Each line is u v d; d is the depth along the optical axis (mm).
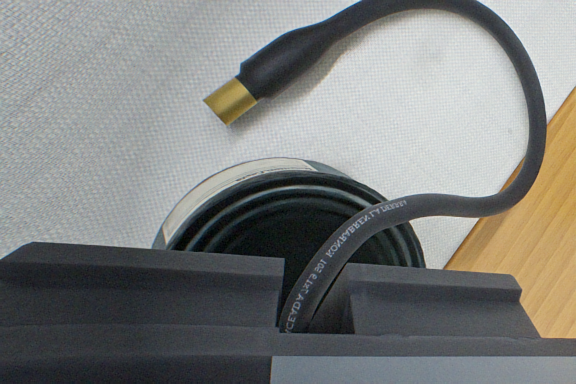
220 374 52
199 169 177
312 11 182
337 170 194
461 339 64
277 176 162
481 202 196
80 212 163
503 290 82
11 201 157
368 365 56
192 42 165
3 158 154
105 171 163
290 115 188
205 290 66
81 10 152
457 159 232
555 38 241
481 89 228
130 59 159
